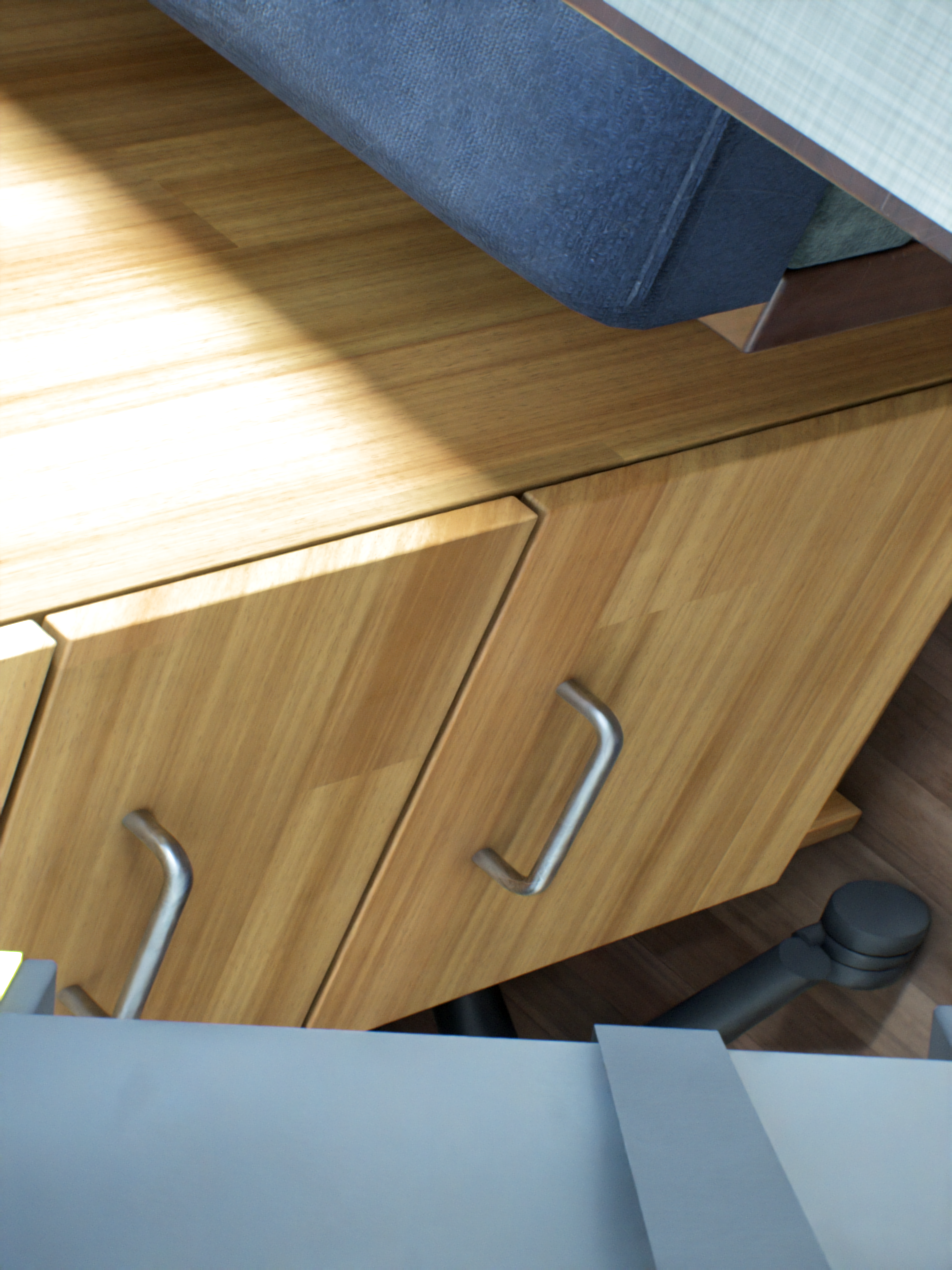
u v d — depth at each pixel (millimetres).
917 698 1677
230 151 1427
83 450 1234
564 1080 131
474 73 1083
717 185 1085
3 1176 116
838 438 1352
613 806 1510
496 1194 117
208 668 1215
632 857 1567
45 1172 116
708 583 1388
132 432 1249
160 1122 123
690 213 1090
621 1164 121
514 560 1280
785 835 1652
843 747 1606
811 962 1700
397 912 1469
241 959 1418
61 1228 111
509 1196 116
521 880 1451
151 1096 126
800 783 1611
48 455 1227
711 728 1503
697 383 1357
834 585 1458
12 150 1391
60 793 1225
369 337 1334
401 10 1097
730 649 1450
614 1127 125
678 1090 123
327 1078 129
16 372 1264
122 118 1430
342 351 1322
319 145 1447
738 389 1360
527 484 1276
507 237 1105
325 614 1232
